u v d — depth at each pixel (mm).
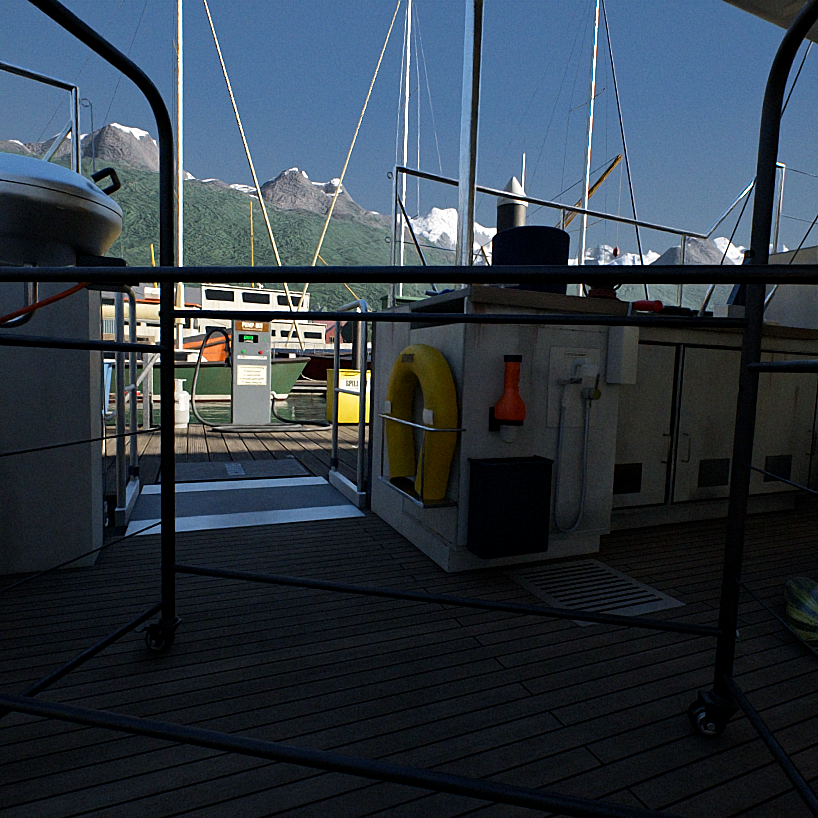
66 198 1076
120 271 628
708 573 1834
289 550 1916
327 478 3156
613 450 1928
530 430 1773
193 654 1217
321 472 3325
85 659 967
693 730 1015
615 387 1905
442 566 1792
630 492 2225
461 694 1102
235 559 1811
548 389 1782
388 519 2284
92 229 1151
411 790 848
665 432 2277
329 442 4618
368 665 1197
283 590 1577
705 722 983
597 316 982
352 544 2004
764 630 1431
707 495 2419
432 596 1084
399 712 1038
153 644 1199
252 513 2355
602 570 1816
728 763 931
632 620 1009
